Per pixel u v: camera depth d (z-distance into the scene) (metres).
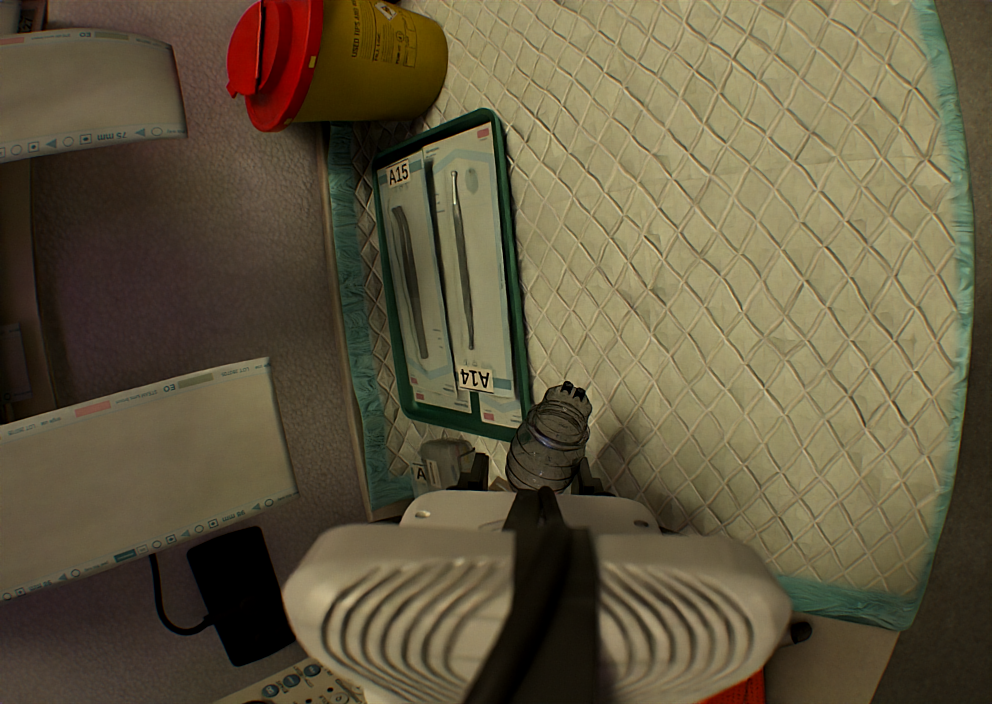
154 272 0.383
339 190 0.498
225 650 0.425
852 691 0.256
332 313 0.517
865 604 0.250
